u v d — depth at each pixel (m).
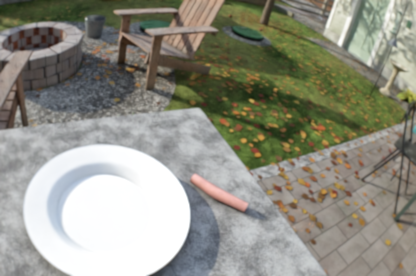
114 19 3.938
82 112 2.014
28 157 0.454
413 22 4.303
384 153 2.563
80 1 4.585
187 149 0.584
